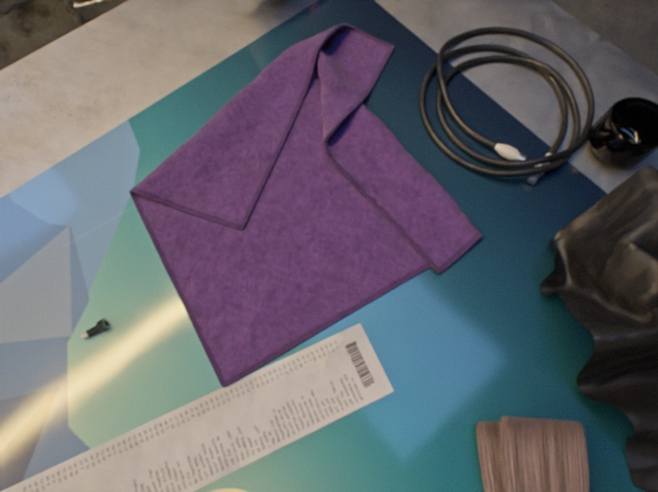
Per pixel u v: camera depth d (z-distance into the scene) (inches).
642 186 13.44
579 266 14.40
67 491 12.64
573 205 15.90
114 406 13.49
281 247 15.27
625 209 13.67
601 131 15.99
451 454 12.96
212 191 15.97
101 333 14.31
